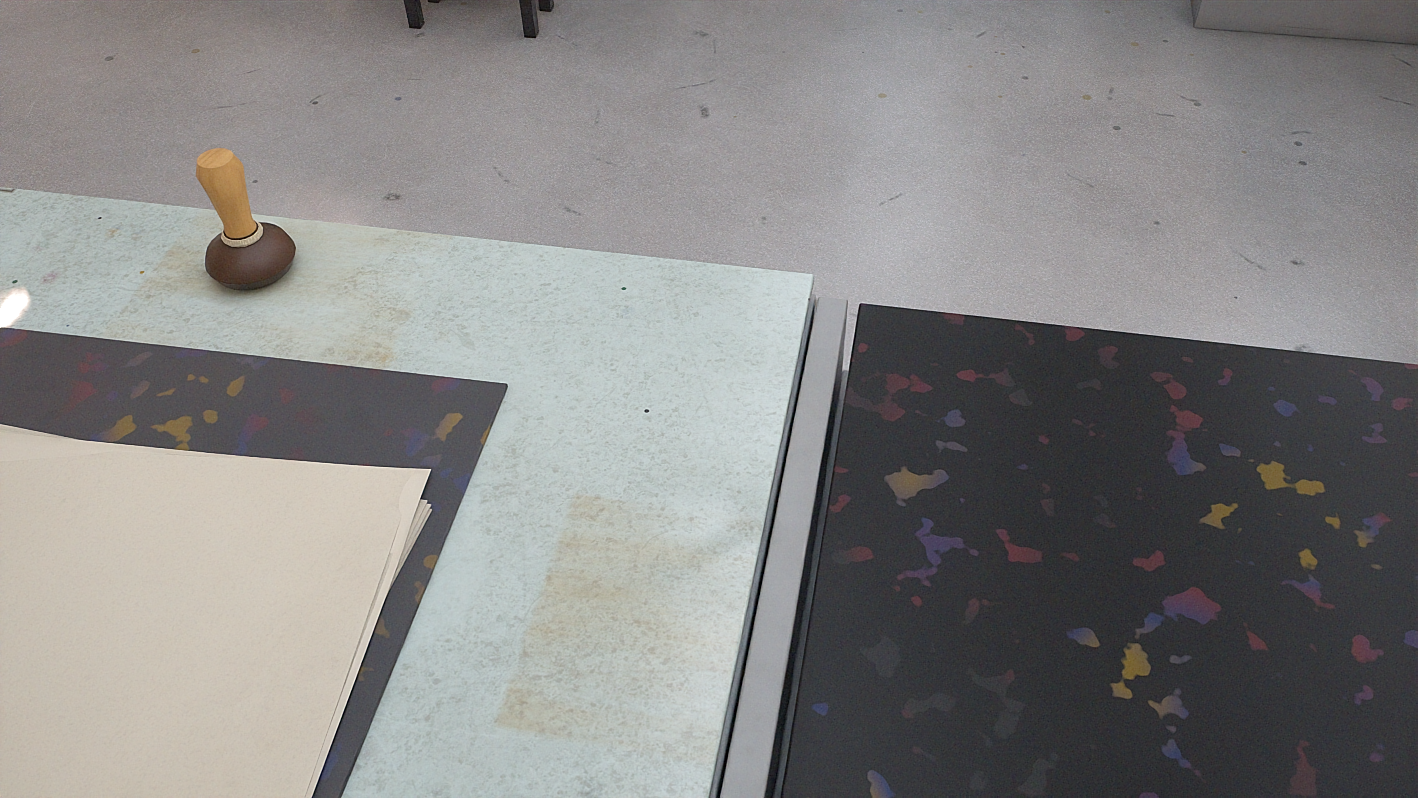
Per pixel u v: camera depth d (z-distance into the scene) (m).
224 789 0.606
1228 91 2.700
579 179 2.514
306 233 0.934
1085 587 0.691
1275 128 2.596
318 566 0.701
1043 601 0.685
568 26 2.957
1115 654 0.660
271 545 0.712
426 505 0.735
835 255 2.326
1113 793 0.605
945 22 2.936
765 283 0.882
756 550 0.715
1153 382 0.805
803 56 2.839
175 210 0.958
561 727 0.636
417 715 0.643
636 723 0.637
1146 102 2.675
